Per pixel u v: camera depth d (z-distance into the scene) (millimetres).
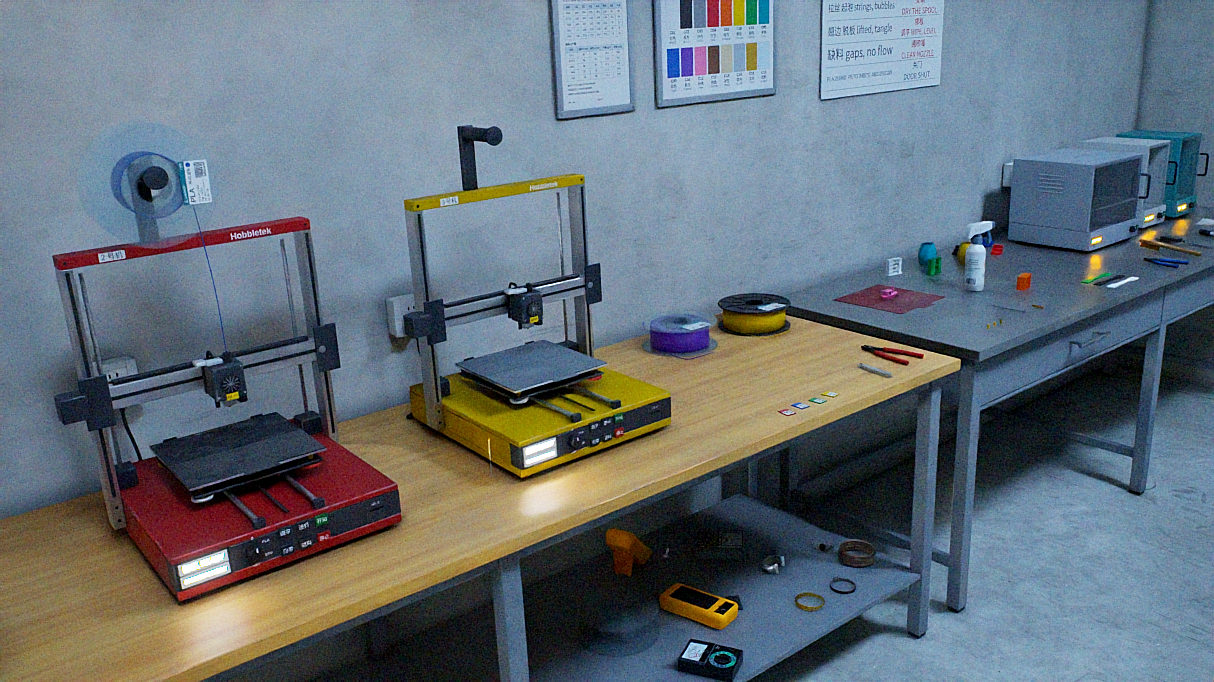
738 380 2412
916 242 3526
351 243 2223
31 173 1814
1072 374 4455
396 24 2181
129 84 1883
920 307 2916
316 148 2129
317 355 1891
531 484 1922
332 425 1968
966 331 2689
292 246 2142
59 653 1460
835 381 2375
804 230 3147
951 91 3468
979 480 3586
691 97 2730
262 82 2032
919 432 2546
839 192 3213
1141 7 4152
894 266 3285
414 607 2532
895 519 3342
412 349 2374
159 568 1618
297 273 2161
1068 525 3252
